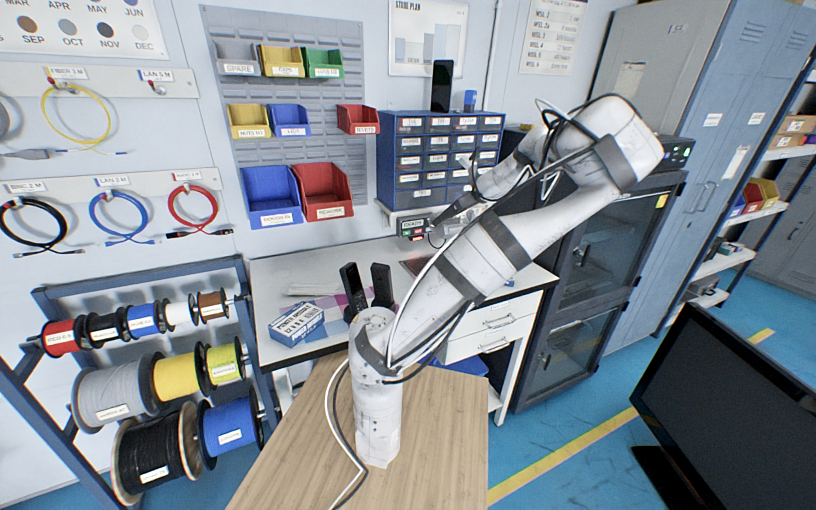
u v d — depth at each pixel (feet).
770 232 7.193
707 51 3.679
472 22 3.785
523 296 3.626
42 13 2.393
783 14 3.839
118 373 3.265
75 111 2.713
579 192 1.355
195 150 3.199
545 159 1.415
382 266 2.718
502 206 4.444
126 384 3.219
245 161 3.413
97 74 2.637
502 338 3.835
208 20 2.800
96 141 2.696
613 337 6.223
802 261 8.732
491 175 2.513
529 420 5.325
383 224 4.527
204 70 2.948
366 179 4.112
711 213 5.541
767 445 3.487
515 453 4.839
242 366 3.816
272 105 3.265
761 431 3.546
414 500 1.877
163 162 3.133
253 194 3.581
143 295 3.614
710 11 3.595
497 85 4.308
